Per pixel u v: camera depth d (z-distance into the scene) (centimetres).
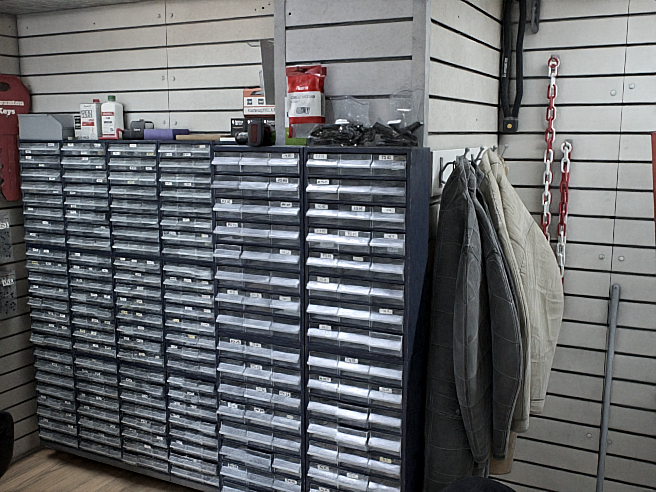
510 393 186.8
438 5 189.7
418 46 183.1
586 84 246.6
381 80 189.3
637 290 248.8
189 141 310.1
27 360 390.5
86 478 369.7
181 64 324.2
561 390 266.2
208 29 314.7
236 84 312.2
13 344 381.3
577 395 263.8
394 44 186.1
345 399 192.3
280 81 203.1
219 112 318.5
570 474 269.3
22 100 365.4
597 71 244.4
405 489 187.7
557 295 230.7
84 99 354.5
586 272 255.8
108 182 335.3
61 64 358.2
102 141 333.3
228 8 308.4
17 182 368.1
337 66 194.5
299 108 191.4
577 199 253.6
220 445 214.1
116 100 345.1
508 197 222.7
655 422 252.5
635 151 242.6
